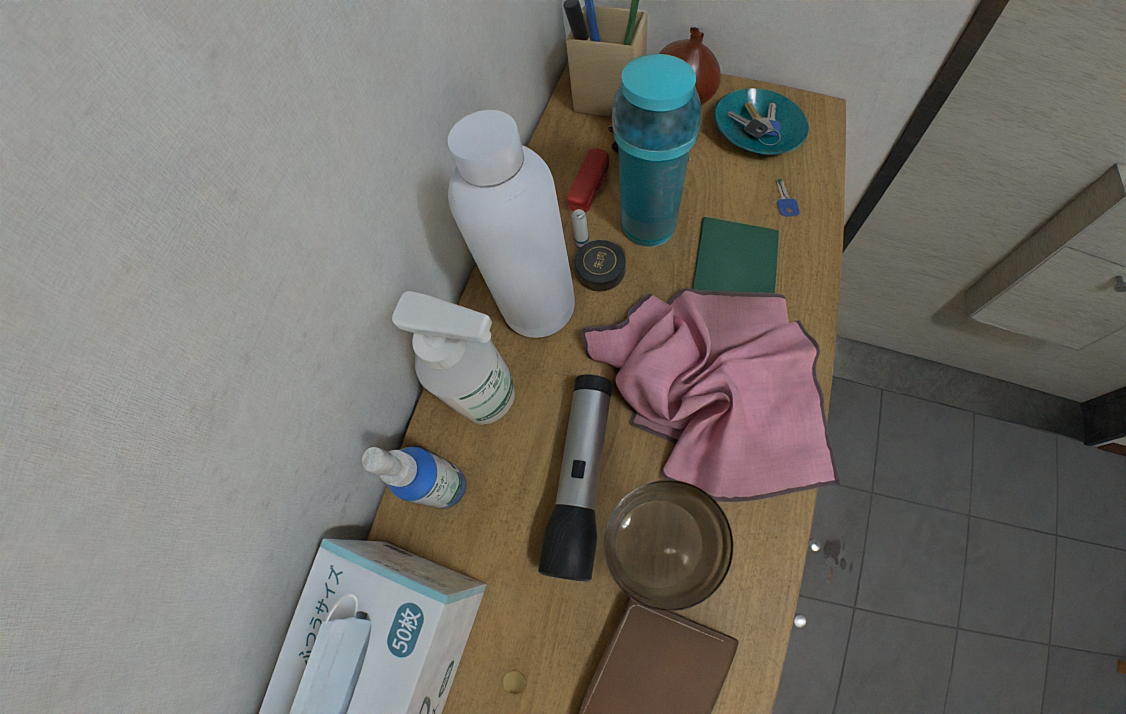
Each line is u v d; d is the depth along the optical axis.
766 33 0.504
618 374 0.408
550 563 0.347
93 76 0.132
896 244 0.916
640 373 0.386
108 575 0.178
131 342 0.176
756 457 0.400
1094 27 0.423
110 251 0.158
